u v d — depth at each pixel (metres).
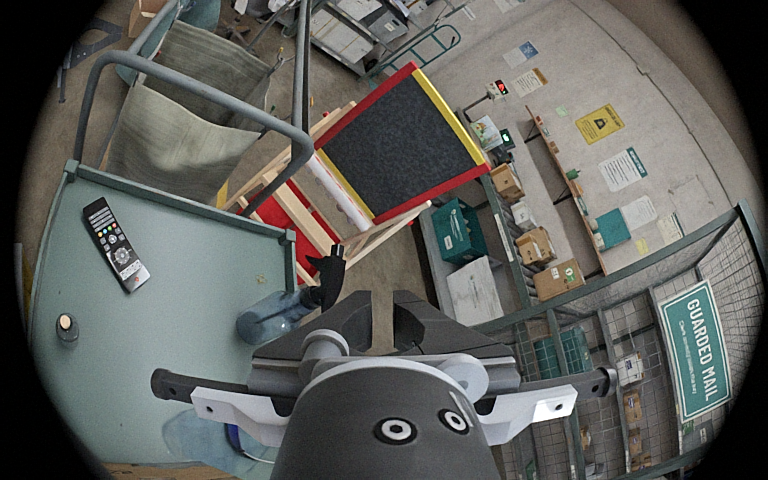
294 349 0.118
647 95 2.152
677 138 1.938
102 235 0.382
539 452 2.185
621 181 2.274
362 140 1.310
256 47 2.221
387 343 2.074
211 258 0.561
